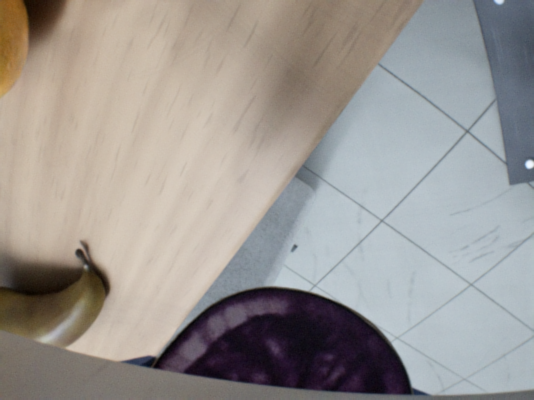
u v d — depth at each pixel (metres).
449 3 0.732
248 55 0.123
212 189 0.154
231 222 0.159
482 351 1.146
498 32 0.712
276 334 0.084
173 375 0.052
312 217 1.100
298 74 0.121
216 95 0.133
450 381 1.257
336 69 0.117
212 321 0.085
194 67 0.131
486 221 0.937
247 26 0.118
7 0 0.106
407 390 0.080
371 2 0.104
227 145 0.142
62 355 0.051
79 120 0.158
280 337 0.084
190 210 0.162
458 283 1.052
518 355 1.109
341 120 0.938
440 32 0.768
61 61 0.147
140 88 0.141
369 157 0.961
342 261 1.141
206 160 0.148
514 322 1.054
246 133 0.137
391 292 1.141
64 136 0.166
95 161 0.167
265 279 0.744
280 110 0.129
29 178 0.189
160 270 0.188
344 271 1.157
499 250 0.962
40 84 0.156
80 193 0.180
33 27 0.143
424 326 1.167
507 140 0.813
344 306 0.086
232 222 0.158
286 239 0.837
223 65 0.127
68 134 0.164
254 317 0.085
